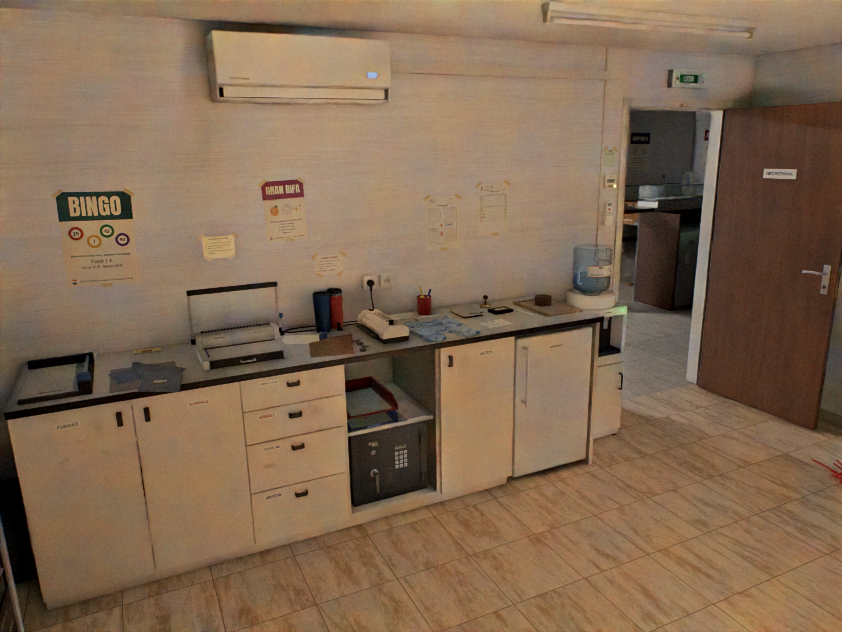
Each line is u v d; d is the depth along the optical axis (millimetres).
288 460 2869
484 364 3217
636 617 2513
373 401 3203
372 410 3094
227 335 2897
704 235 4669
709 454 3809
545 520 3171
